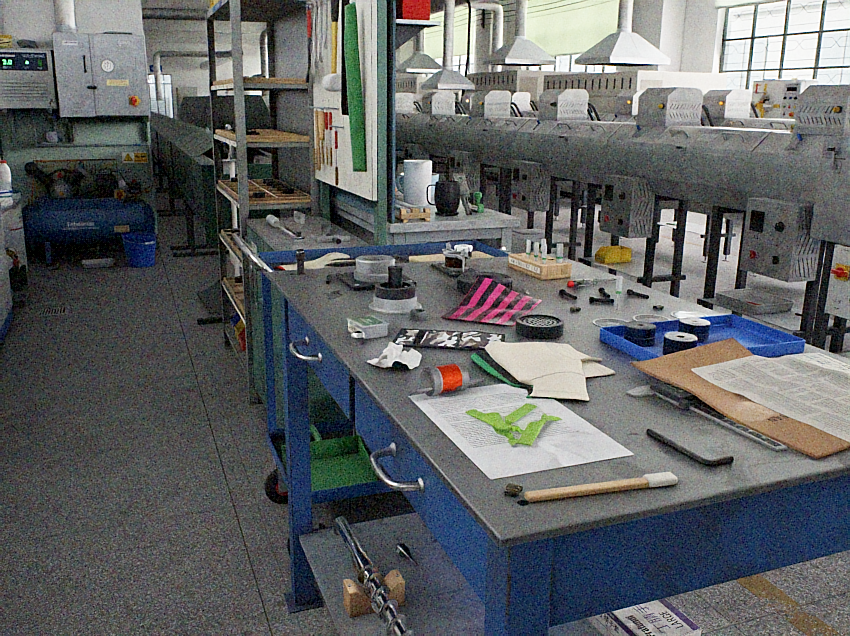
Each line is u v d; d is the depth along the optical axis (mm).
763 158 3603
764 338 1301
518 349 1169
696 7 10524
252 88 2999
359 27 2378
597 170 4894
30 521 2325
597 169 4884
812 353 1226
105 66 5562
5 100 5569
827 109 3444
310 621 1898
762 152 3607
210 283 5385
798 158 3414
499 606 772
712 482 806
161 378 3540
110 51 5552
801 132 3503
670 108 4464
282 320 1772
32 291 5102
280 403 2641
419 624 1578
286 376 1785
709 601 1992
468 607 1633
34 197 6130
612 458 859
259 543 2231
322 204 3089
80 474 2623
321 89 2878
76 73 5498
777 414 975
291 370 1781
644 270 4664
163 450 2814
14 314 4553
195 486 2555
